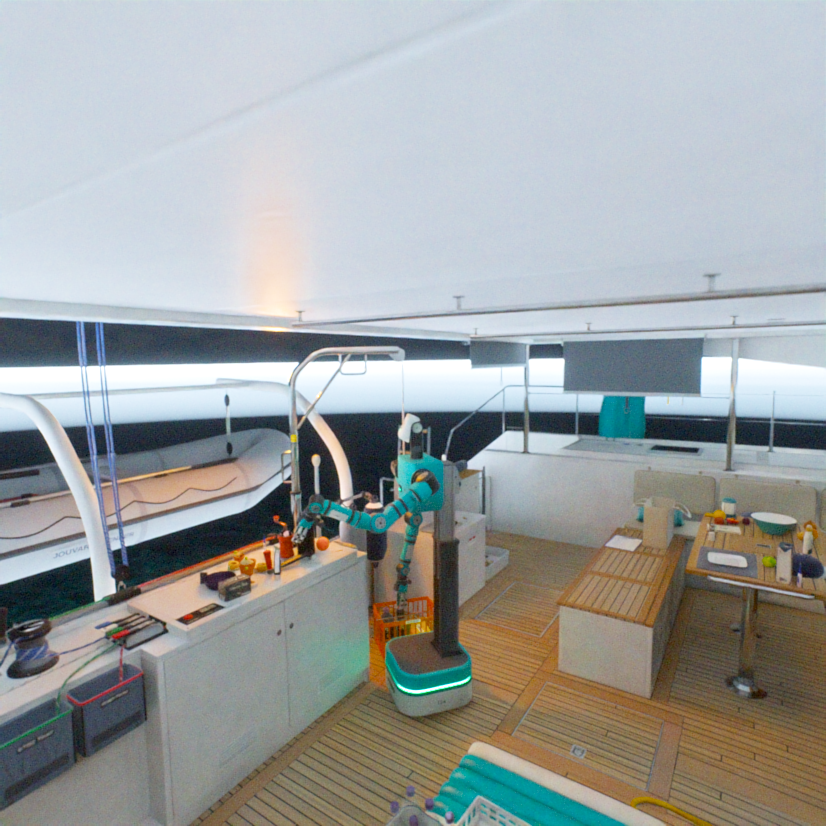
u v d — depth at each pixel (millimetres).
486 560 4700
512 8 325
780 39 363
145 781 2102
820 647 3442
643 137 513
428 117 465
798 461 4713
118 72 388
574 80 407
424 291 1642
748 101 446
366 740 2642
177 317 2111
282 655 2534
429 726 2738
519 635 3639
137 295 1608
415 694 2746
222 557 2868
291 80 401
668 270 1292
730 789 2325
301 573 2660
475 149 538
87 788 1918
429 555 3849
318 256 1073
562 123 480
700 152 553
